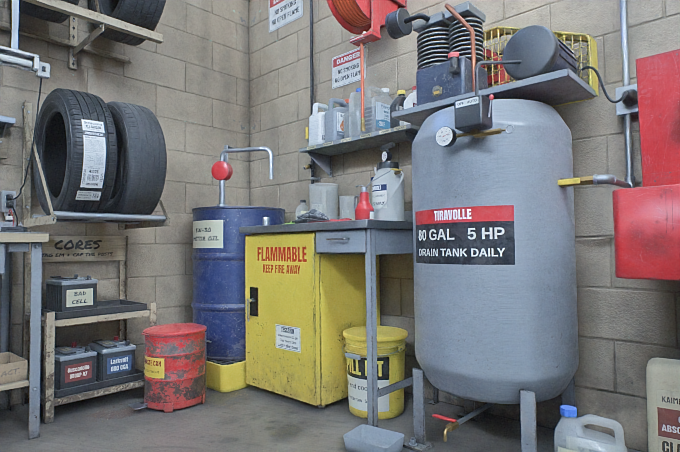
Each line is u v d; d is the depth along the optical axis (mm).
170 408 2242
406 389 2491
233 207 2692
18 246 1936
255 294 2532
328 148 2687
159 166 2292
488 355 1574
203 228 2742
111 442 1903
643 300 1768
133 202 2284
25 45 2459
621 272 1297
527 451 1549
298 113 3130
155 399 2253
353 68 2791
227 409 2277
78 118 2044
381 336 2152
